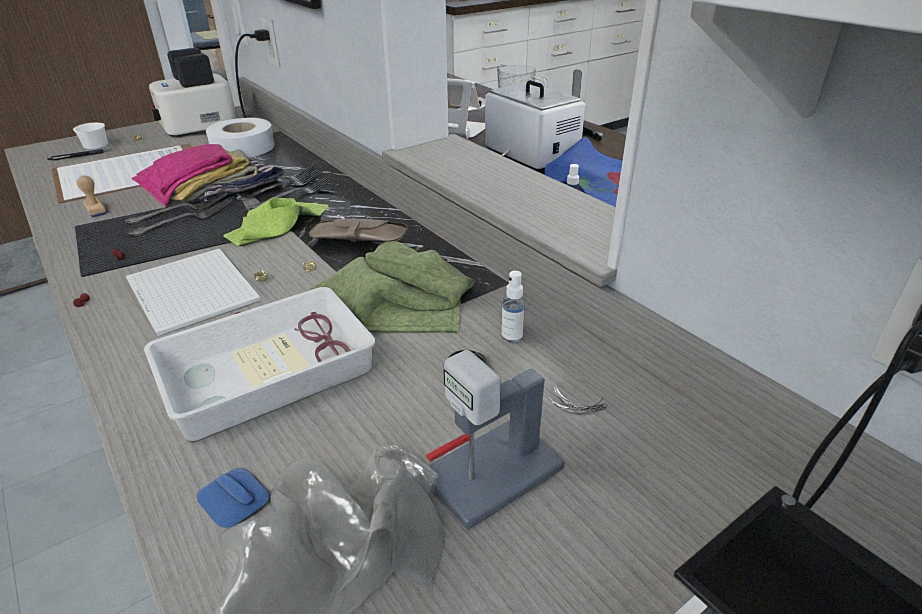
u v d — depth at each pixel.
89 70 2.502
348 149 1.378
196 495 0.674
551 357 0.865
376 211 1.255
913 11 0.290
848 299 0.604
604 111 4.160
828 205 0.588
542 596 0.575
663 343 0.799
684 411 0.775
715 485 0.679
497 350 0.879
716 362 0.739
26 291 2.709
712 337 0.756
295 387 0.776
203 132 1.671
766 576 0.420
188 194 1.272
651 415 0.769
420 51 1.166
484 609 0.565
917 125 0.508
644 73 0.697
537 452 0.702
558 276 0.927
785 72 0.504
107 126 2.631
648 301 0.822
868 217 0.563
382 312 0.942
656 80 0.695
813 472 0.682
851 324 0.610
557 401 0.792
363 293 0.934
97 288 1.024
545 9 3.476
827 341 0.637
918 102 0.502
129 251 1.122
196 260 1.082
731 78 0.623
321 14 1.302
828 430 0.649
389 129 1.235
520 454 0.693
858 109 0.539
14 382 2.210
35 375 2.241
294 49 1.478
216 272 1.048
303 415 0.774
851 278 0.595
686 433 0.744
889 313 0.577
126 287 1.026
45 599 1.534
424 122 1.245
